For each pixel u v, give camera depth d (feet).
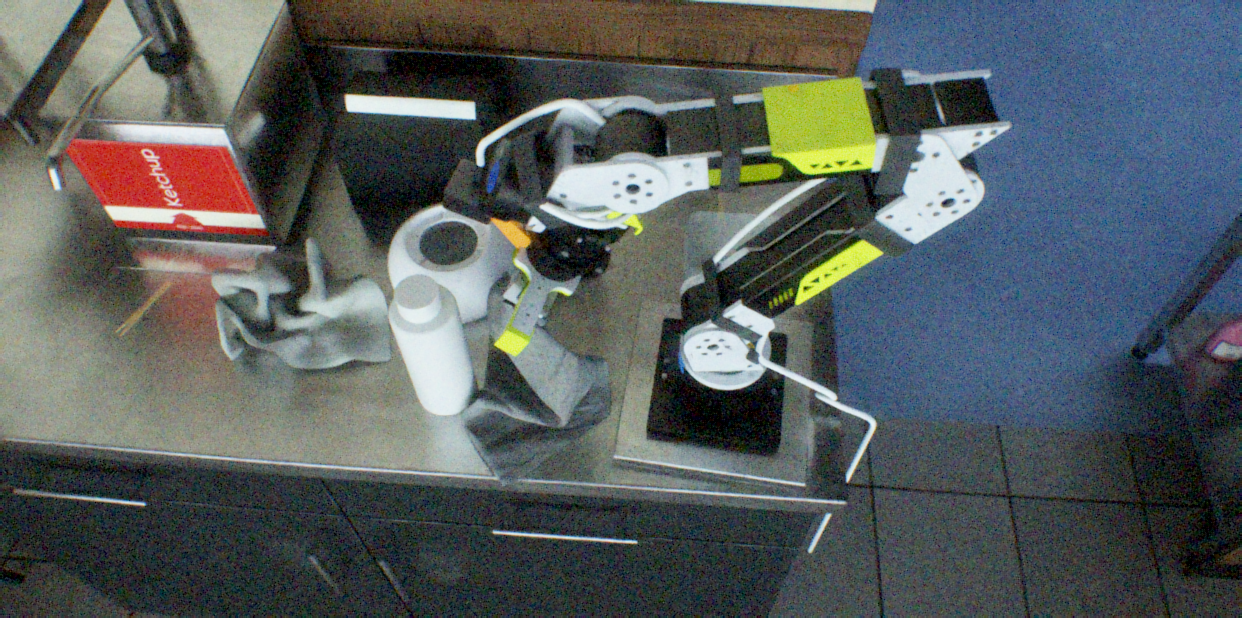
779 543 3.662
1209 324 6.541
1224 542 5.650
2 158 3.848
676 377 3.191
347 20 3.738
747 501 3.086
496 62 3.816
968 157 2.250
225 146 3.122
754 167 2.138
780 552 3.746
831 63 3.763
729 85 3.836
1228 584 5.970
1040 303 7.261
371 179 3.606
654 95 3.908
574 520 3.603
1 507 3.990
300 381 3.259
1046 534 6.158
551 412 3.189
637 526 3.612
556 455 3.116
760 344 2.816
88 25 3.823
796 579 5.949
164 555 4.381
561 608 4.619
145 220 3.493
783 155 2.105
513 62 3.810
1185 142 8.361
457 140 3.456
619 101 2.230
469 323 3.417
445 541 3.902
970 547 6.097
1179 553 6.089
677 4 3.537
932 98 2.159
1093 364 6.944
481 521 3.677
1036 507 6.269
